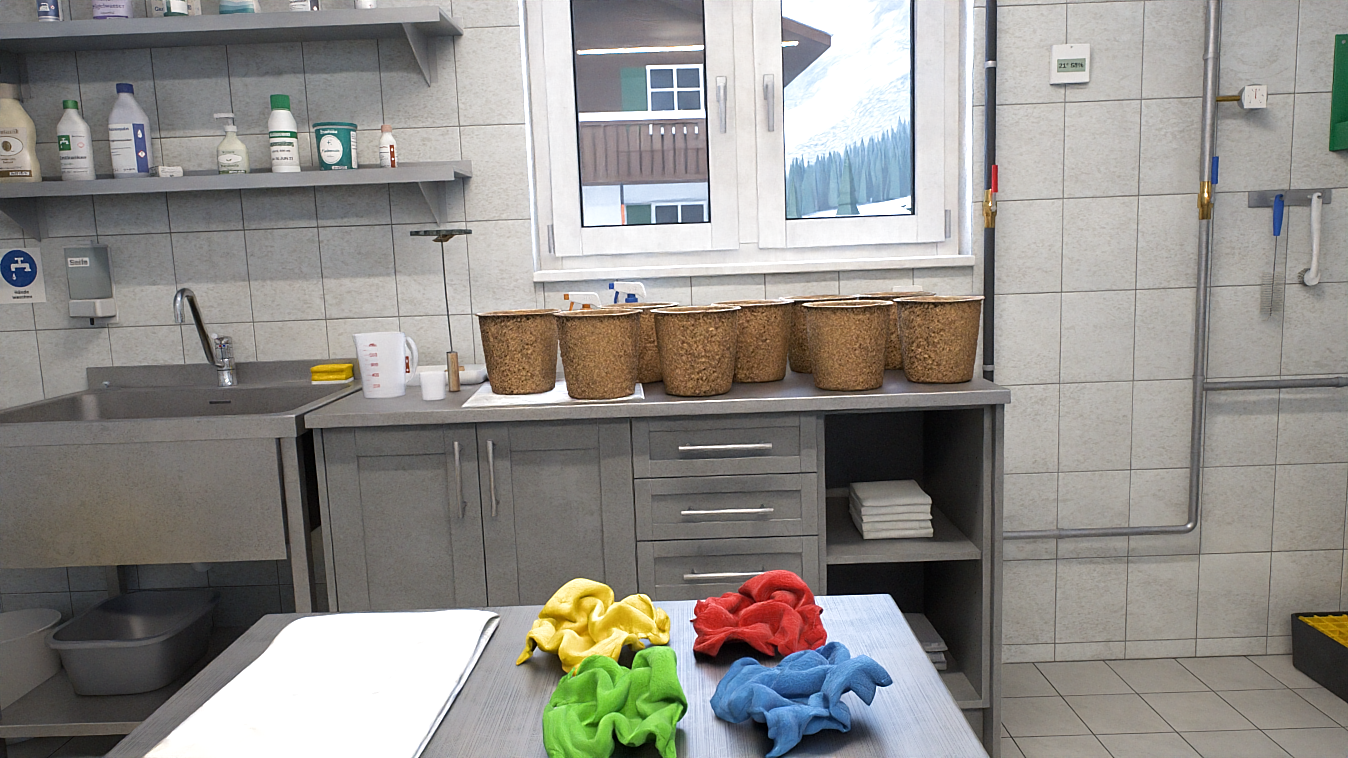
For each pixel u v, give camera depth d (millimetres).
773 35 2588
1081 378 2600
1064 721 2378
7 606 2715
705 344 2027
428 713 688
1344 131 2461
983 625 2133
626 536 2091
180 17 2236
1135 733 2310
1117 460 2630
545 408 2012
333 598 2116
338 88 2510
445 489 2088
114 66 2506
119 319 2599
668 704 681
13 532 2065
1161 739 2276
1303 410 2607
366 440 2066
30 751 2423
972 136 2517
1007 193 2533
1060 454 2629
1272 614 2688
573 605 829
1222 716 2373
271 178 2325
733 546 2092
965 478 2223
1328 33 2470
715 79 2605
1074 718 2391
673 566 2108
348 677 762
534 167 2649
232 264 2576
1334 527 2652
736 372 2241
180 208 2556
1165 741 2267
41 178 2462
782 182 2642
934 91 2605
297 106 2517
